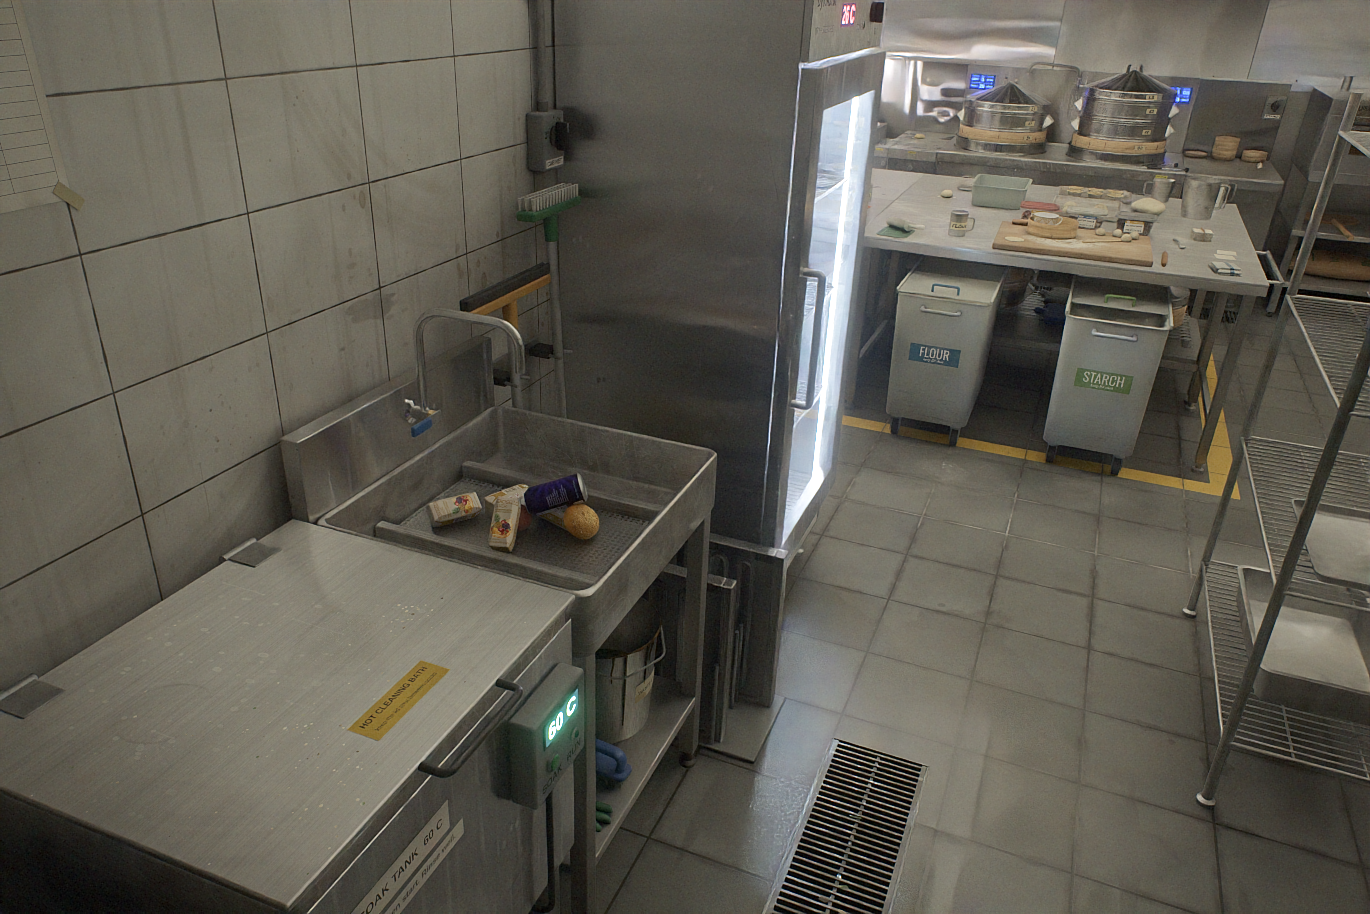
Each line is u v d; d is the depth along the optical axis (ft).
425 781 4.234
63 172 4.301
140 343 4.824
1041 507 12.415
